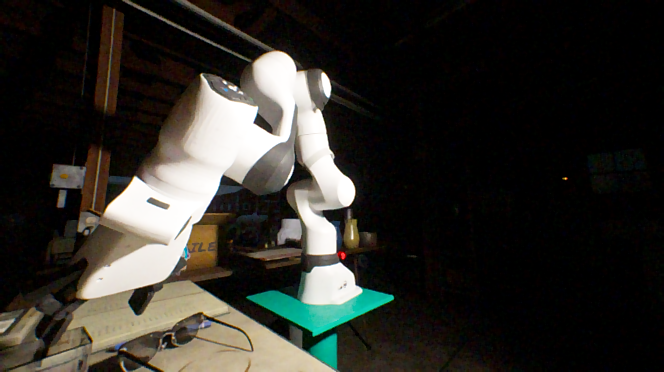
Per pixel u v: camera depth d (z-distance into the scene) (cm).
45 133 504.3
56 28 231.8
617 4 198.7
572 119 466.4
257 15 383.7
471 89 331.3
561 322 224.0
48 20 225.2
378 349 177.4
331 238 77.0
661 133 394.8
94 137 138.8
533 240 443.4
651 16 310.5
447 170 333.7
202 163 27.7
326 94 68.8
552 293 302.9
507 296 289.9
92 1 204.1
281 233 196.0
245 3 234.9
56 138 513.1
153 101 377.5
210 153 27.6
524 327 212.3
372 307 69.8
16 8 214.6
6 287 375.8
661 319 165.9
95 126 139.6
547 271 416.5
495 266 313.2
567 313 244.2
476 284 249.1
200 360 40.6
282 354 41.8
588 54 359.8
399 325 215.7
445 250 284.1
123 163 644.2
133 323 52.0
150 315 55.8
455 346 181.0
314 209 80.8
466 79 267.9
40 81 303.2
